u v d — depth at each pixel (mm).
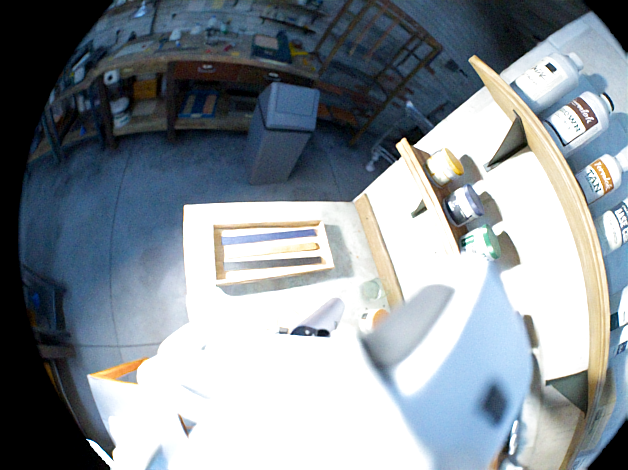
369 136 2925
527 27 791
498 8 823
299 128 1181
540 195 326
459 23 1217
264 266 531
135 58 376
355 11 1110
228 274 469
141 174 980
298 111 1108
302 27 1122
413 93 2355
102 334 472
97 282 564
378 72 1925
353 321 625
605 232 137
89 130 487
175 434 244
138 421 177
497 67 1843
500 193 411
